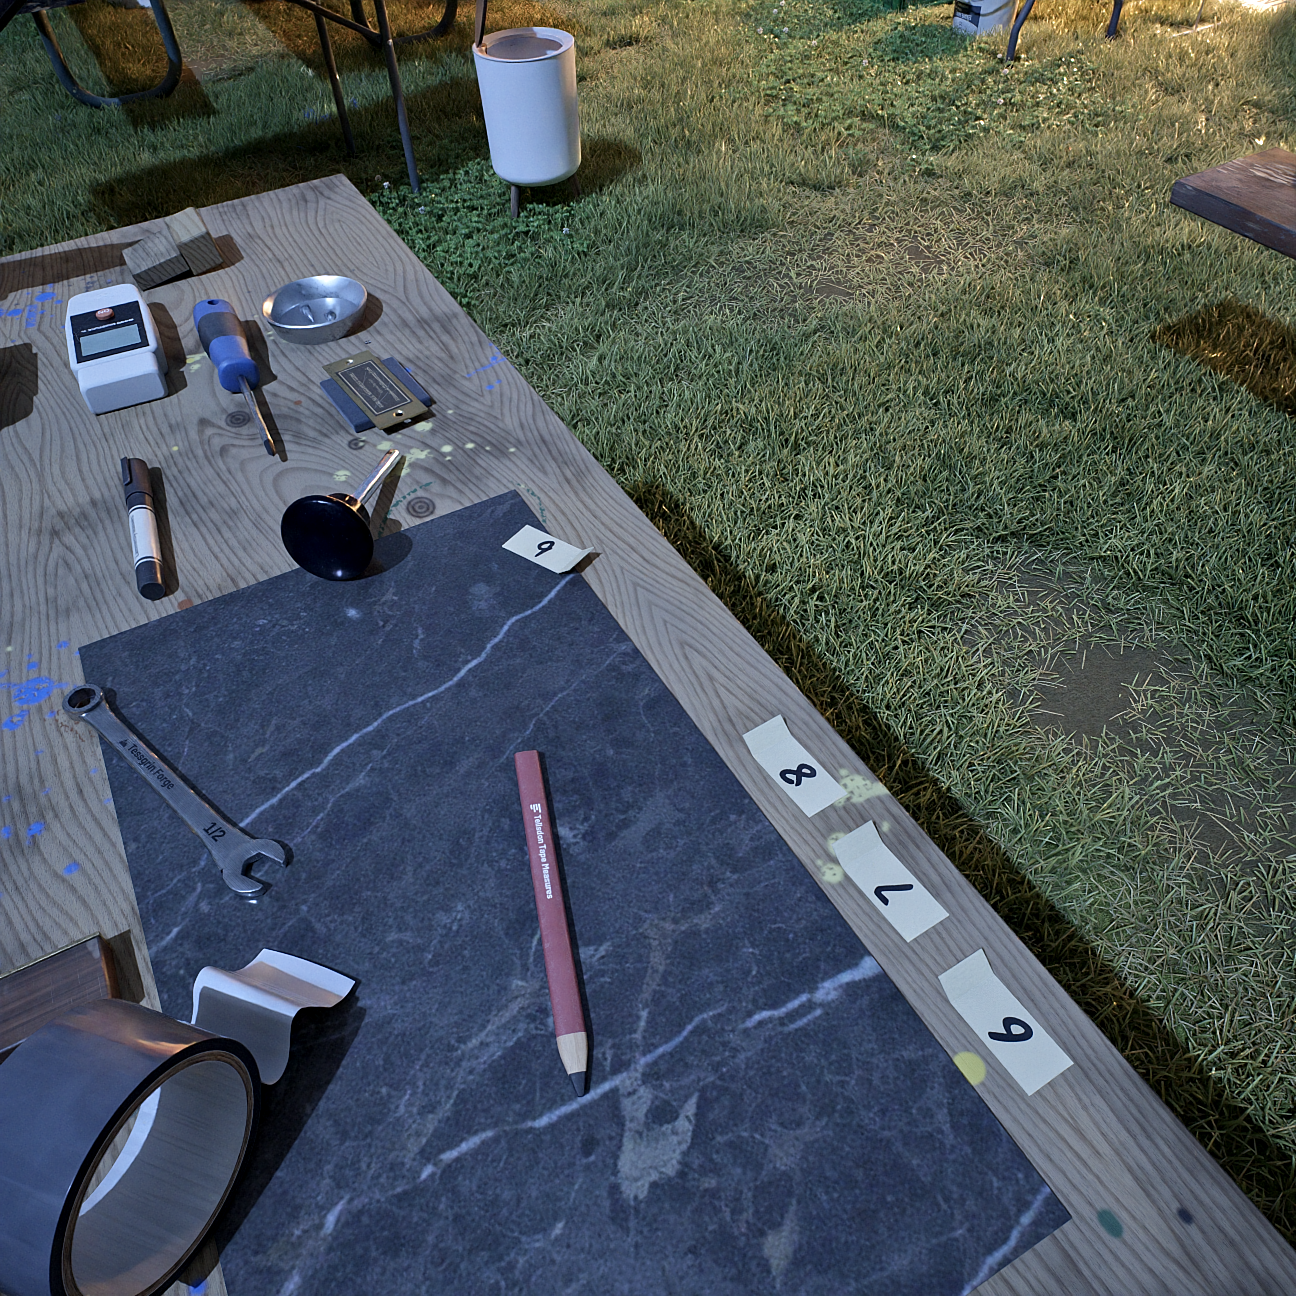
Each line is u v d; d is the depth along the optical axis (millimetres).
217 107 3248
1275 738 1446
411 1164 394
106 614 615
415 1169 393
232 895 478
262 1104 412
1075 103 3032
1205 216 1632
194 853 495
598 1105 406
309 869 486
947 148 2826
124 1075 331
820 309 2287
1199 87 3041
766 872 474
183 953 459
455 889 475
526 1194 386
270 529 663
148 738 545
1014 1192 379
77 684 577
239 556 646
